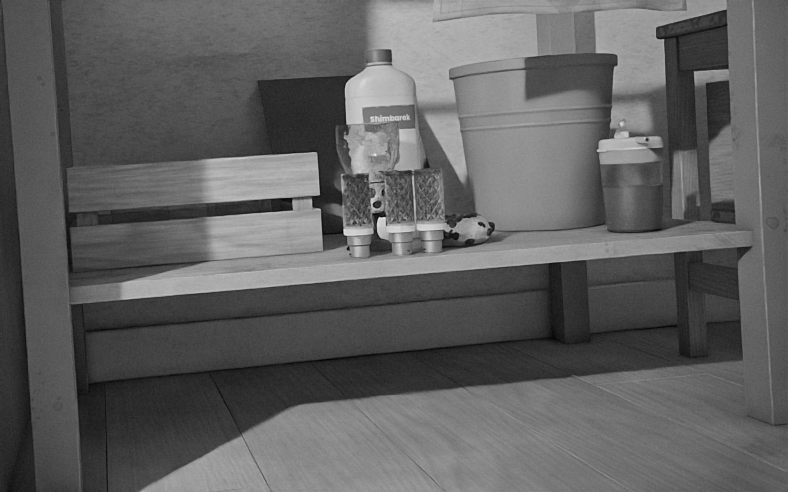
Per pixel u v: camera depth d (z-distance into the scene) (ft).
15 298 4.122
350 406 4.200
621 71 5.435
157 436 3.936
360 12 5.175
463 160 5.293
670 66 4.718
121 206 3.674
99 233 3.662
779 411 3.626
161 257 3.704
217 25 5.048
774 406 3.622
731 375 4.365
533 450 3.481
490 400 4.165
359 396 4.359
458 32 5.270
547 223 4.072
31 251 3.157
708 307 5.508
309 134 4.897
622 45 5.432
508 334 5.313
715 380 4.297
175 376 4.985
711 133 4.609
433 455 3.486
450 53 5.266
